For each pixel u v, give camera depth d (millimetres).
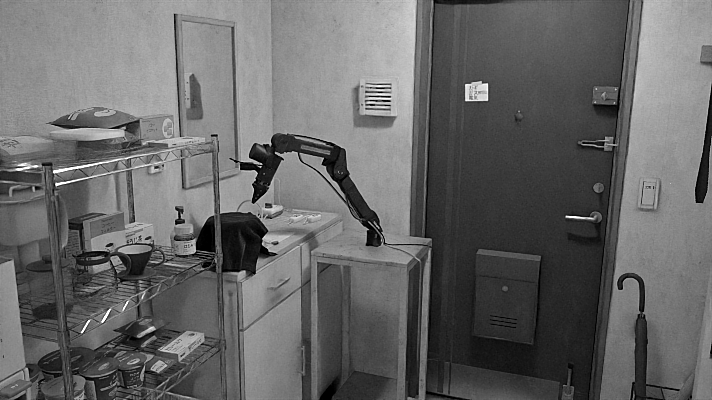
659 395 2532
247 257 2077
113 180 1935
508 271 2722
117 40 1900
